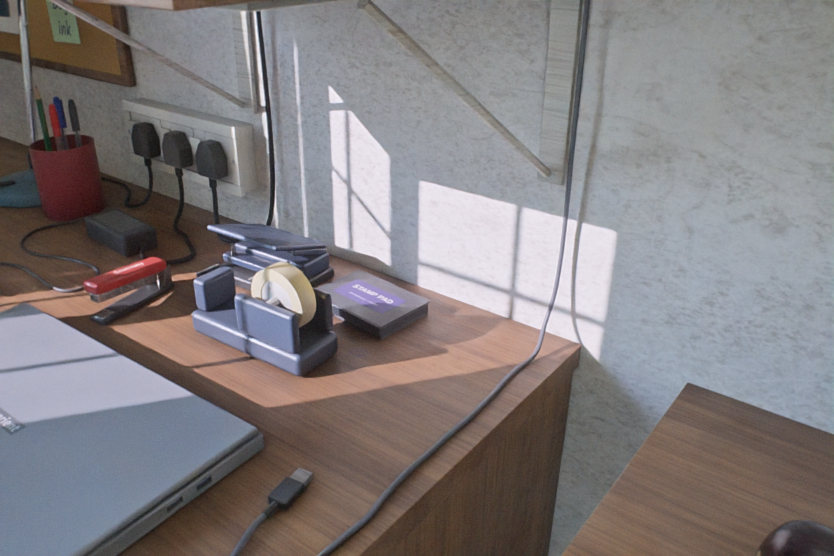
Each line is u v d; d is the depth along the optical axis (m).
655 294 0.615
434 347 0.670
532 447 0.659
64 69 1.052
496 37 0.621
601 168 0.605
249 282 0.759
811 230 0.519
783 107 0.502
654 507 0.489
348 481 0.510
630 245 0.613
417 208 0.745
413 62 0.683
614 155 0.593
